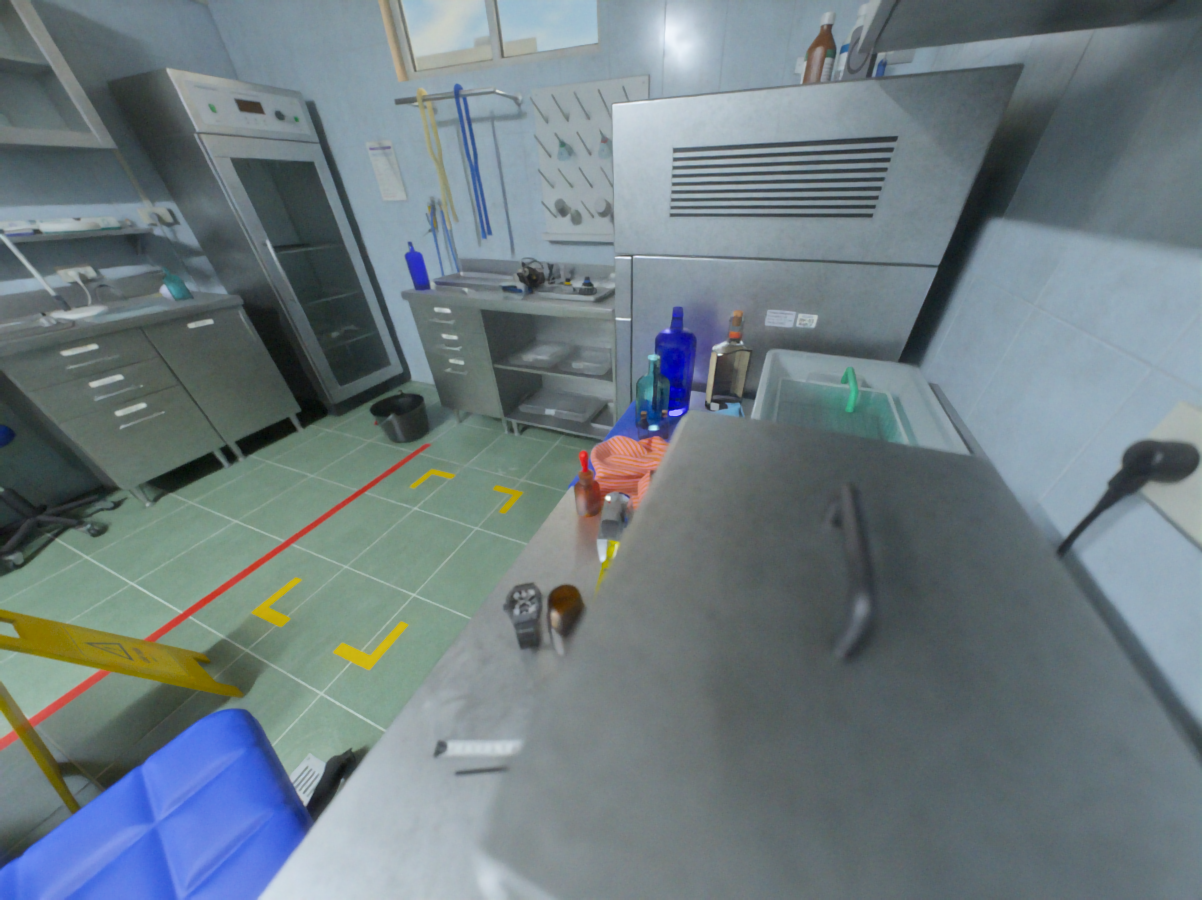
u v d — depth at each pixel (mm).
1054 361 499
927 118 628
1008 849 123
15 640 858
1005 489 266
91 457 1787
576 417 2331
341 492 2093
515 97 1849
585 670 171
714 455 306
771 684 165
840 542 230
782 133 703
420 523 1885
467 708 404
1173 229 380
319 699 1235
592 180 1941
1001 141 757
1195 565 305
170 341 1938
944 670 168
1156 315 379
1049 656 172
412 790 350
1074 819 128
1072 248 509
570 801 135
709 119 730
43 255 1863
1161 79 429
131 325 1789
